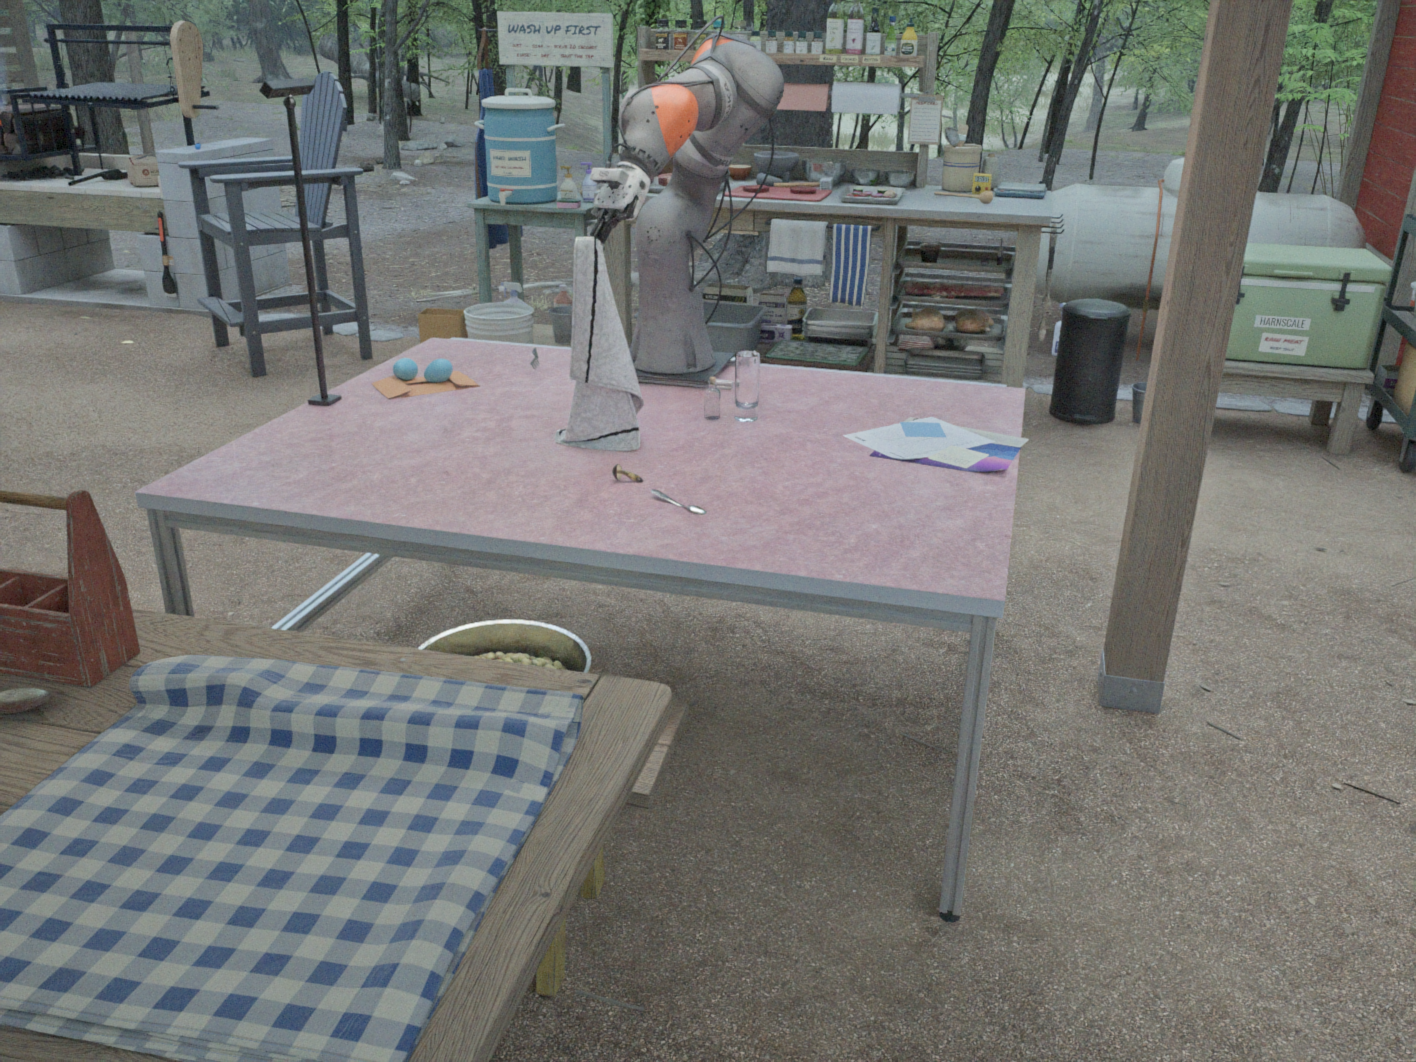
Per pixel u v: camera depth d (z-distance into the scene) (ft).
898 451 8.946
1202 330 8.777
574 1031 6.837
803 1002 7.061
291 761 4.895
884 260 15.862
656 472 8.483
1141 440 9.398
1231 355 15.935
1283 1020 6.989
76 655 5.390
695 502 7.982
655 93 8.518
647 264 10.140
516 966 3.914
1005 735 9.692
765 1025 6.898
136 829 4.489
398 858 4.358
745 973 7.266
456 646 7.099
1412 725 9.917
